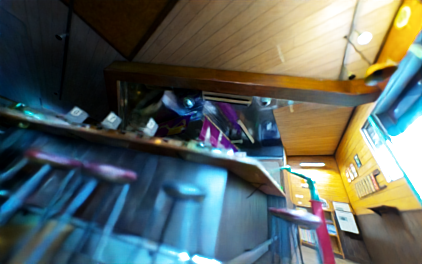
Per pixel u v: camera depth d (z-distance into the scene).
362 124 1.910
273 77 1.790
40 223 0.580
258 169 0.965
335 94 1.585
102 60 2.271
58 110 4.972
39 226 0.577
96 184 1.112
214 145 2.698
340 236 2.715
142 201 1.028
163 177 1.131
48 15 1.760
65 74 2.855
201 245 0.867
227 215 1.043
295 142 3.385
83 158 1.255
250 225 1.442
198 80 1.839
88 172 0.633
